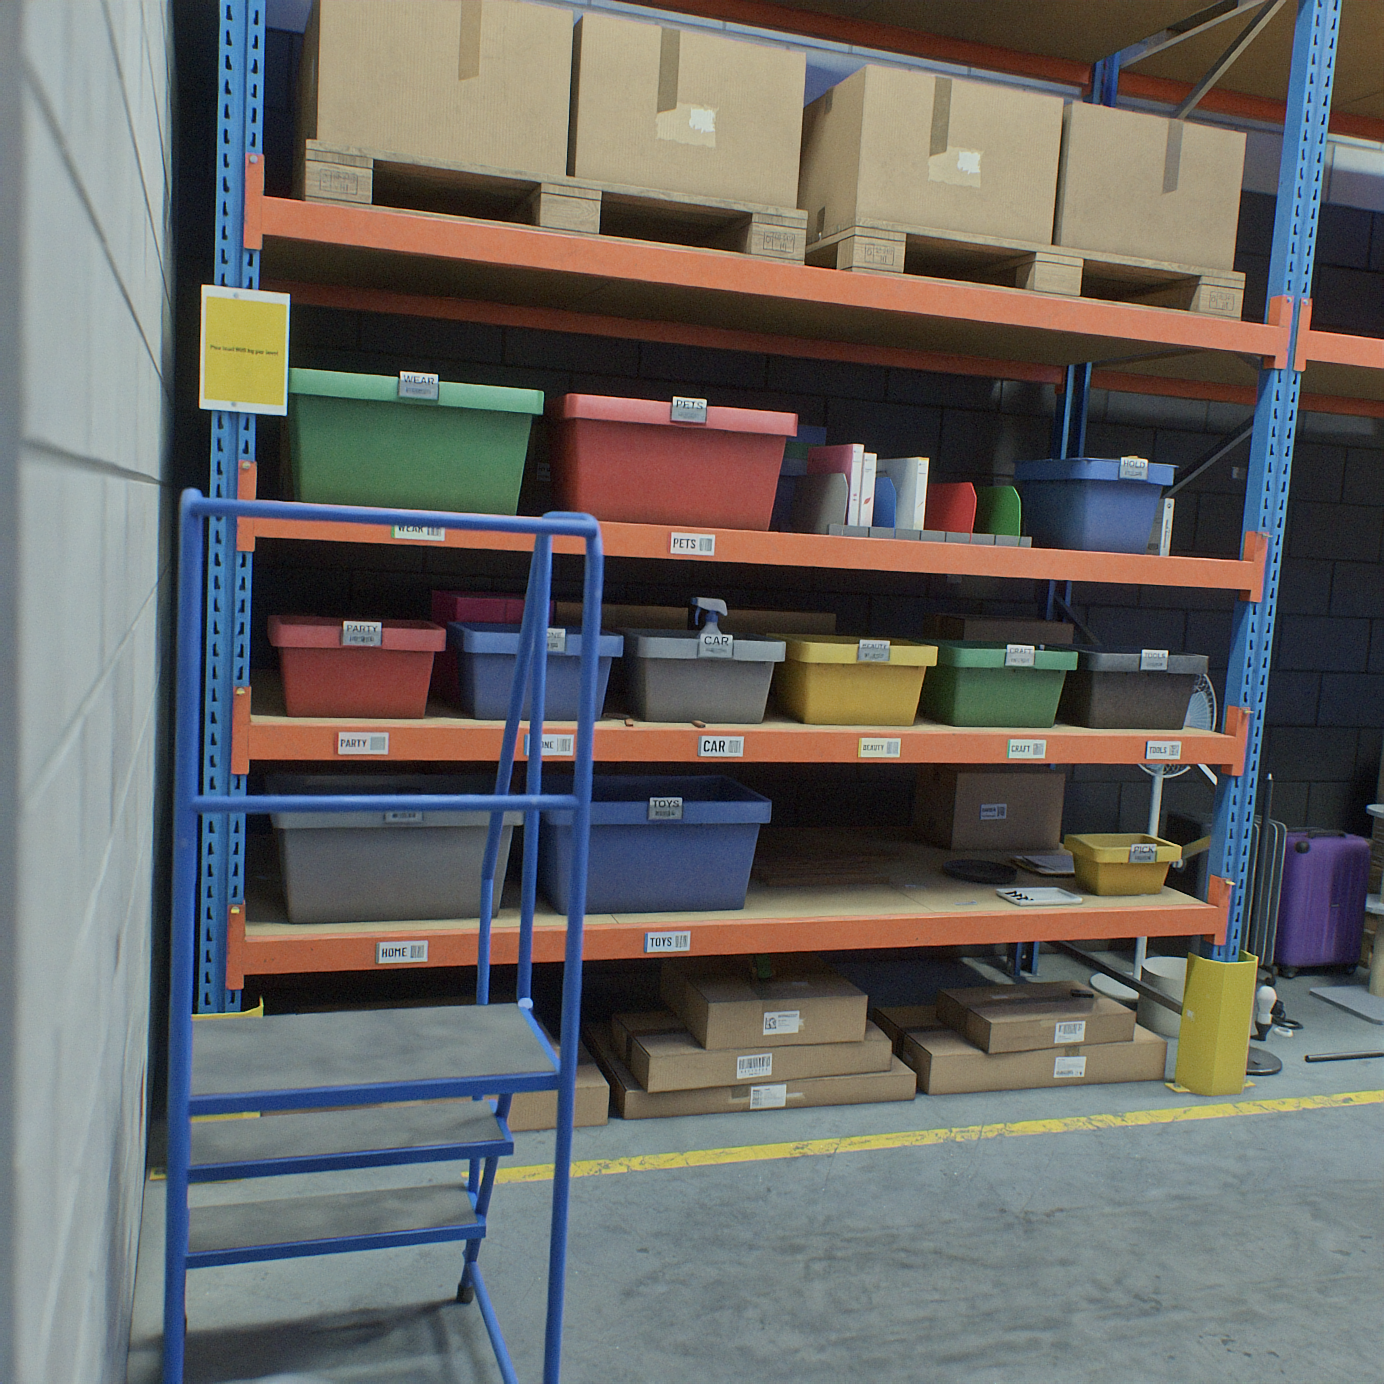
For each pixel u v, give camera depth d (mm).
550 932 3511
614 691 4249
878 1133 3768
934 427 5088
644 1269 3010
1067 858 4611
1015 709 3987
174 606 4343
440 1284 2903
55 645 1076
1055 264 3788
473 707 3521
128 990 2292
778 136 3534
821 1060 3910
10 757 841
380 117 3221
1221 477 5508
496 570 4646
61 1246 1261
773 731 3637
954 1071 4057
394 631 3371
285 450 3937
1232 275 3978
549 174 3334
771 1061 3853
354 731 3296
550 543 2310
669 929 3613
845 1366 2705
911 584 5137
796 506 4016
